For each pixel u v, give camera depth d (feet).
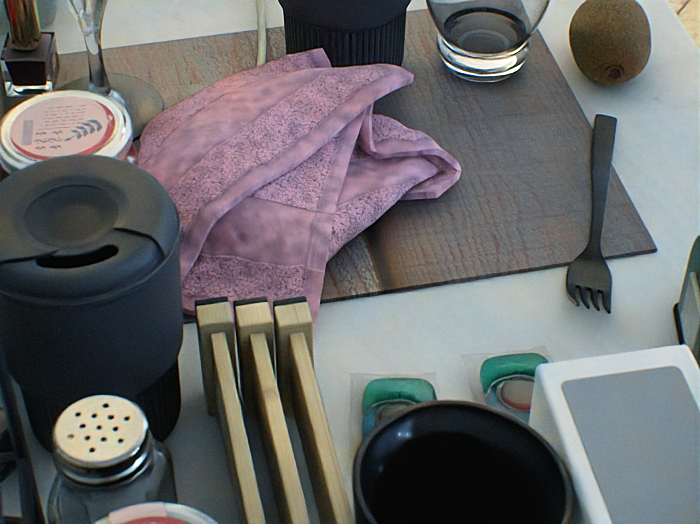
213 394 2.315
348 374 2.421
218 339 2.214
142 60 3.056
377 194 2.632
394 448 1.987
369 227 2.672
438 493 2.081
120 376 2.113
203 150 2.607
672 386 2.026
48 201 2.102
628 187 2.770
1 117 2.915
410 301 2.547
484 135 2.869
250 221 2.544
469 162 2.808
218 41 3.106
